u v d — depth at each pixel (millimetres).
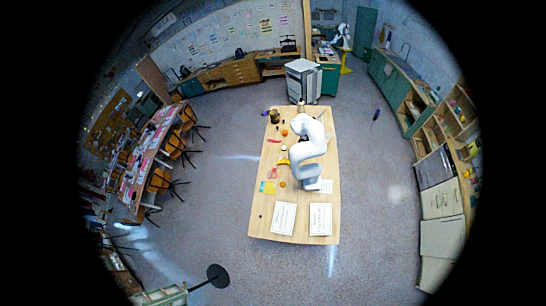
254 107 2713
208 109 3057
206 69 2801
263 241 1551
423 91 1146
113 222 2021
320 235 778
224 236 1640
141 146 1749
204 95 3507
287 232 770
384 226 1329
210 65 2761
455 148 694
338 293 1058
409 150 1701
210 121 2796
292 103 2579
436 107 997
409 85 1378
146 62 2200
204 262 1472
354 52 3452
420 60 1174
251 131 2406
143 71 2231
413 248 1038
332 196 881
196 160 2345
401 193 1454
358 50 3152
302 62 1788
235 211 1791
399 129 1918
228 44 2490
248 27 2090
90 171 1920
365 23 2180
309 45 1938
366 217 1450
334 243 735
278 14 1785
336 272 1210
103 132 2557
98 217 1662
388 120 2047
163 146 2417
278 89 2888
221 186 2005
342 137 2044
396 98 1854
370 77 2748
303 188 944
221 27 2021
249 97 2927
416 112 1470
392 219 1337
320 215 784
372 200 1529
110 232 1852
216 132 2579
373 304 828
